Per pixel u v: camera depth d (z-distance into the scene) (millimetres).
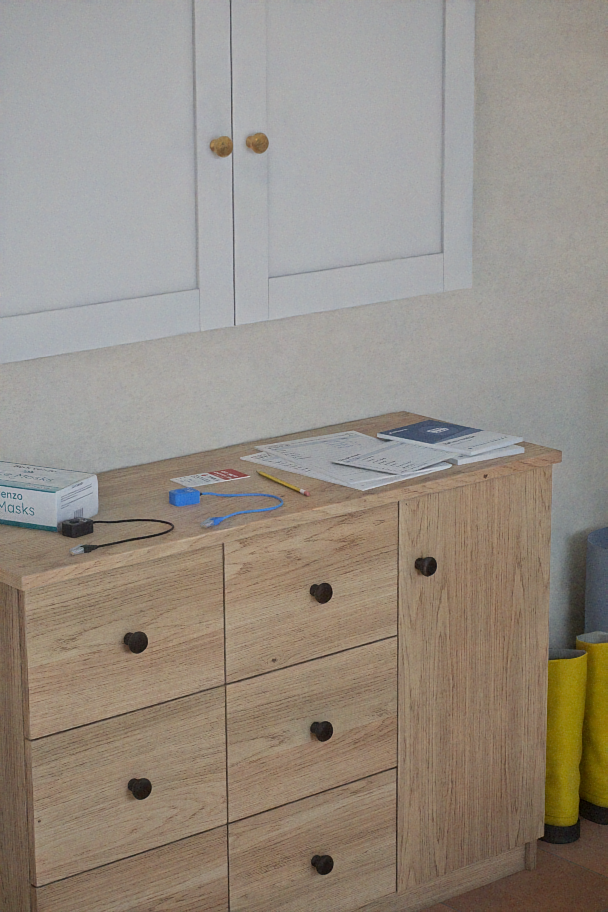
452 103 3892
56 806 3364
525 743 4029
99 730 3391
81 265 3461
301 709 3655
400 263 3883
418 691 3824
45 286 3425
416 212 3896
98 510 3571
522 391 4464
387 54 3785
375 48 3766
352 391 4168
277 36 3626
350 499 3626
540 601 3984
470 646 3888
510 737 3999
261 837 3650
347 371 4150
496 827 4020
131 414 3846
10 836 3400
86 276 3471
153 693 3446
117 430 3833
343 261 3807
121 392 3823
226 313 3653
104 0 3398
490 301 4359
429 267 3929
